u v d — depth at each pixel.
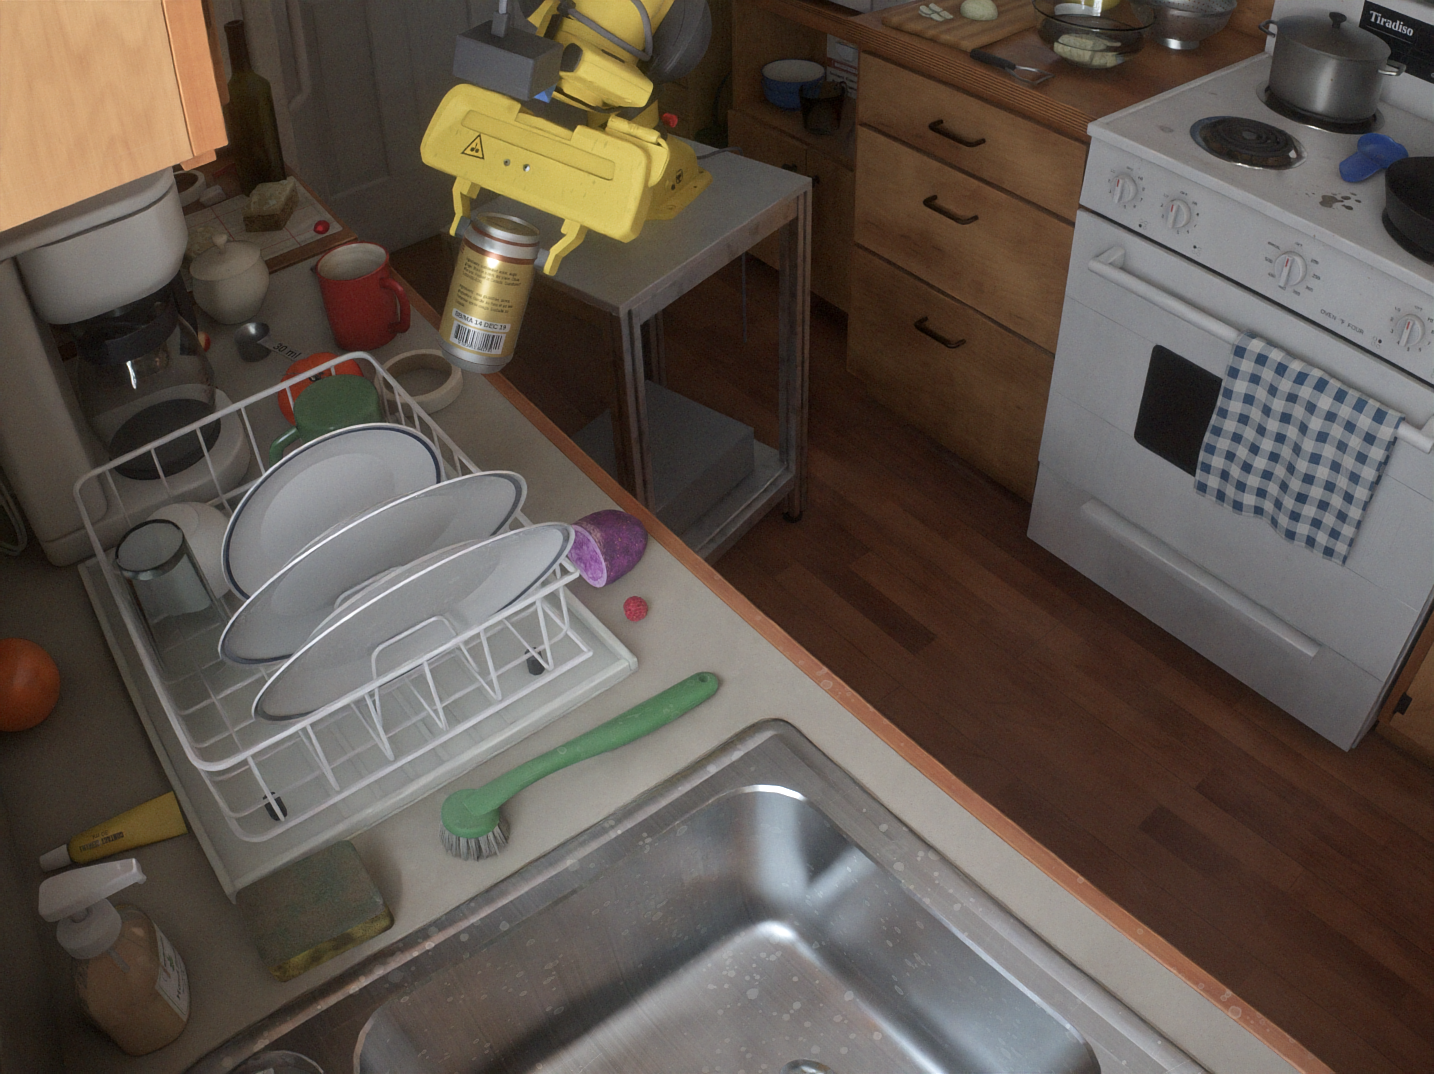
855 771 0.825
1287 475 1.610
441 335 0.939
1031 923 0.716
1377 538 1.598
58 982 0.633
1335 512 1.566
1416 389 1.468
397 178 3.106
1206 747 1.882
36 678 0.771
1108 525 2.004
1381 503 1.574
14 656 0.767
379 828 0.760
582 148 0.923
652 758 0.830
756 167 1.985
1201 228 1.679
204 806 0.752
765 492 2.223
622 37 0.918
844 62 2.939
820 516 2.373
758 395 2.700
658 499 2.035
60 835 0.719
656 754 0.833
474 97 0.928
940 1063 0.778
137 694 0.817
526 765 0.775
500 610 0.865
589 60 0.862
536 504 1.056
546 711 0.843
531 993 0.742
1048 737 1.915
